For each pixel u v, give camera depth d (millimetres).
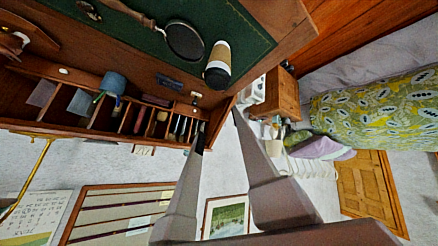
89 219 485
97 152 538
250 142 55
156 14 207
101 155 544
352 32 766
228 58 229
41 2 210
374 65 762
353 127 818
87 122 513
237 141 1042
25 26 242
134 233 553
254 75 335
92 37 273
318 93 1041
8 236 386
